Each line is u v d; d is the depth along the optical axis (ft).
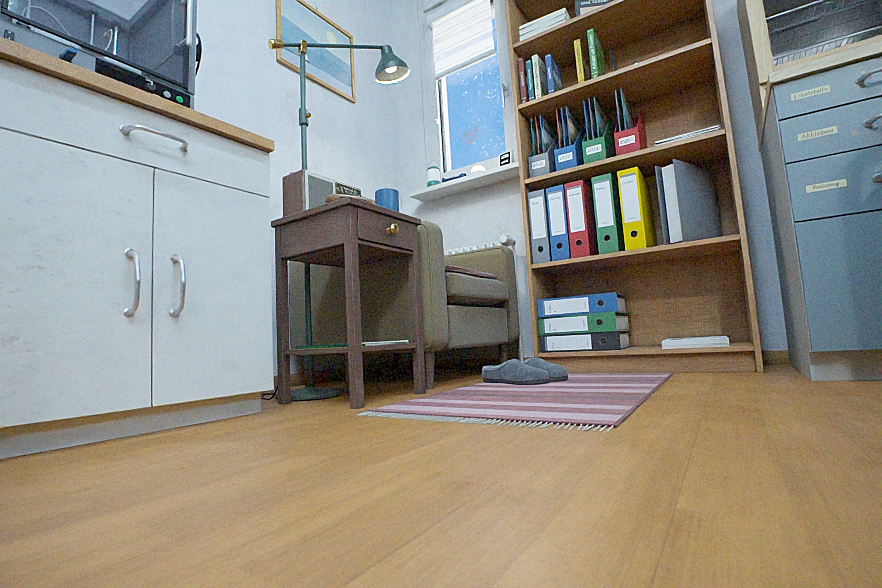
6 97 2.545
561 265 6.100
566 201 6.032
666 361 5.286
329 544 1.261
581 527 1.278
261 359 3.817
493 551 1.168
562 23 6.161
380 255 4.724
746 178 5.738
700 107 6.014
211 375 3.434
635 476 1.688
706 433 2.270
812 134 3.774
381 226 4.351
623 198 5.613
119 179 3.027
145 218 3.146
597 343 5.704
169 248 3.267
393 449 2.345
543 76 6.658
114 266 2.950
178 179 3.373
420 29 9.027
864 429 2.109
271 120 6.545
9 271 2.490
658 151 5.426
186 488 1.839
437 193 8.202
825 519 1.204
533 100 6.352
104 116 2.983
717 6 6.012
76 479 2.033
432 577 1.055
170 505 1.639
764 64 4.738
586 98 6.275
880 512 1.214
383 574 1.081
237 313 3.674
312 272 6.029
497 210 7.795
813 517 1.223
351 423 3.172
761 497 1.396
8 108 2.549
